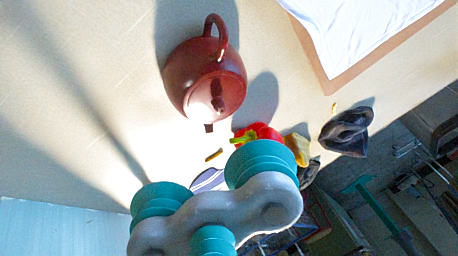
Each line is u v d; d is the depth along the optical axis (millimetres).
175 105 273
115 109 298
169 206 106
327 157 652
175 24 251
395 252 5186
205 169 471
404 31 382
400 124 3055
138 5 226
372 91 494
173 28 254
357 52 374
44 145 297
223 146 438
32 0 196
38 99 254
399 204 5313
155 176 427
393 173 4733
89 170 356
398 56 440
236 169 107
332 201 3642
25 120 266
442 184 5070
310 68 376
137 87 288
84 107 281
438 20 408
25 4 196
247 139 377
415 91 565
